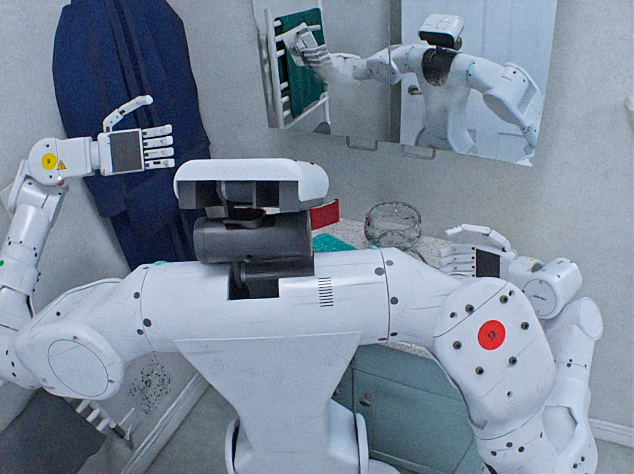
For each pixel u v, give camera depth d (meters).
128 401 1.274
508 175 0.925
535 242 0.991
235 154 1.295
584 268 0.957
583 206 0.868
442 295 0.374
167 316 0.380
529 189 0.918
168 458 1.424
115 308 0.385
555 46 0.699
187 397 1.585
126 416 1.264
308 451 0.498
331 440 0.512
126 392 1.260
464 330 0.351
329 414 0.515
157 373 1.405
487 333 0.350
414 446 1.137
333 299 0.376
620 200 0.807
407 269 0.384
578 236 0.917
